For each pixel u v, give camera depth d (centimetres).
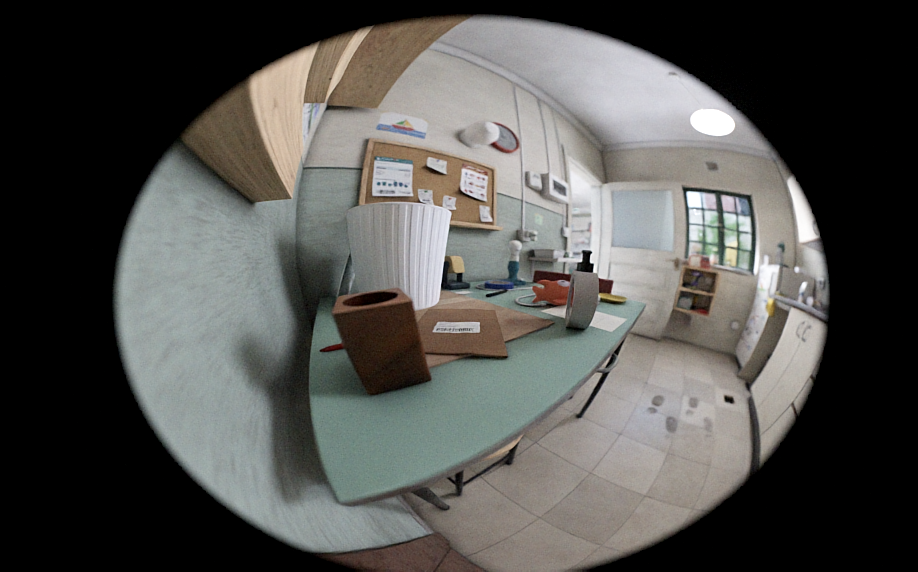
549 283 50.6
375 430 11.8
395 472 8.0
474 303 51.6
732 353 89.6
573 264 527.7
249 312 15.4
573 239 554.9
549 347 27.7
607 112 77.9
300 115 6.9
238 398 7.7
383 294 19.4
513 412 14.9
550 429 71.2
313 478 9.1
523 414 14.6
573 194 368.3
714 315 111.4
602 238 192.3
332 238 54.1
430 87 42.3
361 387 17.3
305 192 42.7
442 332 31.3
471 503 33.3
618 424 65.6
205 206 5.1
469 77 46.1
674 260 126.9
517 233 104.2
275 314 24.9
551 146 102.1
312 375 17.8
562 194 108.6
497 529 20.1
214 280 8.5
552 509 26.7
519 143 85.3
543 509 27.5
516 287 79.5
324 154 39.8
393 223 33.7
